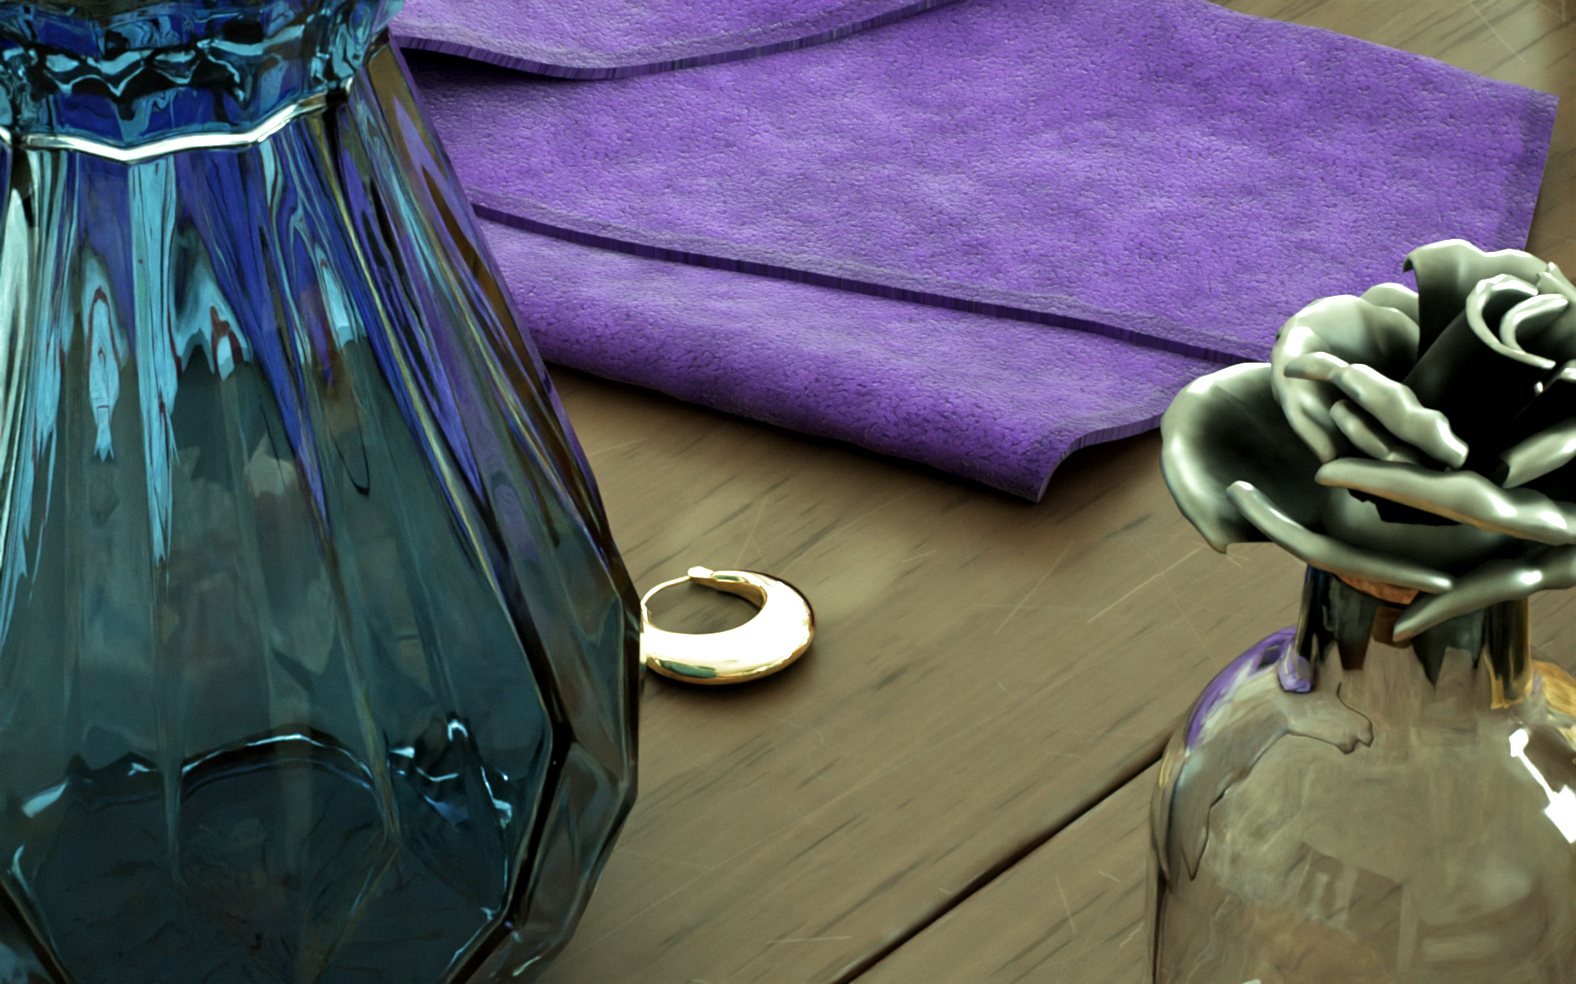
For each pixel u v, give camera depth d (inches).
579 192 26.39
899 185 26.48
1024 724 22.80
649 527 24.21
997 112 27.13
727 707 22.95
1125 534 24.09
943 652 23.29
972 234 26.04
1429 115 26.86
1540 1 28.60
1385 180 26.53
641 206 26.32
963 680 23.10
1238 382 17.00
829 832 22.14
